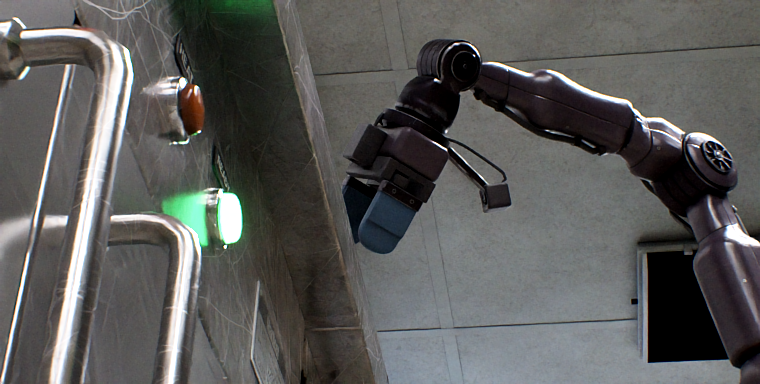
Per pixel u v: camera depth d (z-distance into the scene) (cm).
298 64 81.3
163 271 64.7
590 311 479.4
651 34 383.3
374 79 398.9
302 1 378.1
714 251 152.0
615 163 422.9
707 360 499.3
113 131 45.0
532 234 449.3
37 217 50.4
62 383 39.7
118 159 44.7
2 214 46.9
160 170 65.9
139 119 63.2
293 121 83.2
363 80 399.3
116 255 58.2
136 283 60.6
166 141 67.2
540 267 462.0
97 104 45.5
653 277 449.2
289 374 92.0
